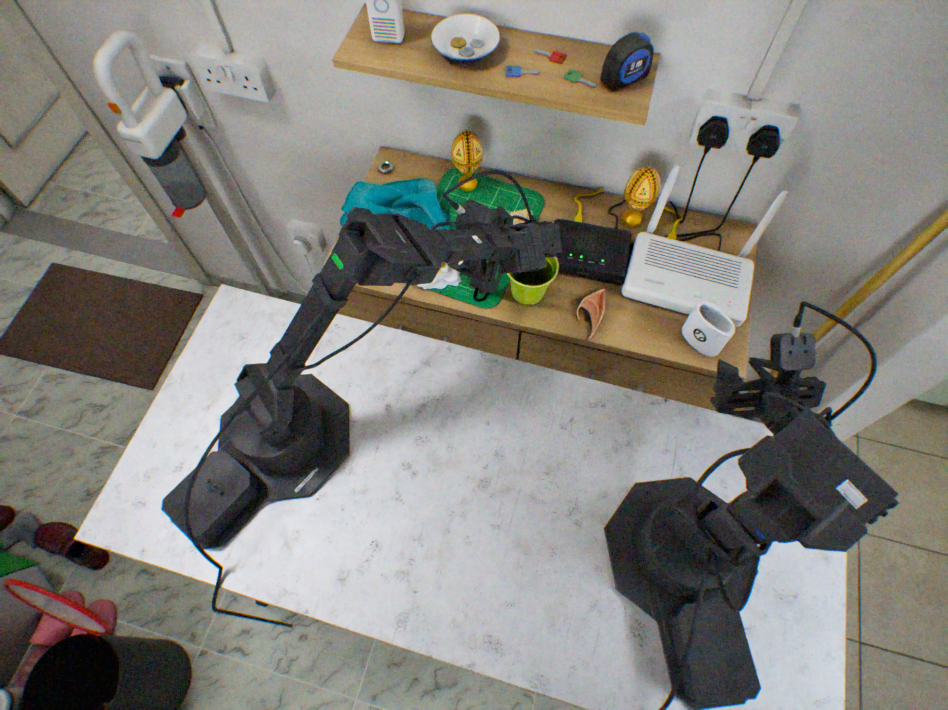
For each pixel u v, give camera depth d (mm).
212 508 858
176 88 1265
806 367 781
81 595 1675
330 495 919
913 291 1150
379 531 894
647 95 912
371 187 1207
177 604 1673
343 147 1350
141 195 1745
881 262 1209
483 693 1569
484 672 808
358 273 704
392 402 989
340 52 962
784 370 790
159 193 1730
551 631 830
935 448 1864
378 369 1017
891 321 1201
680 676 686
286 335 785
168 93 1246
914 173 1018
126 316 2096
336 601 850
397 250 704
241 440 875
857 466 474
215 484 873
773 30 880
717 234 1183
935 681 1574
